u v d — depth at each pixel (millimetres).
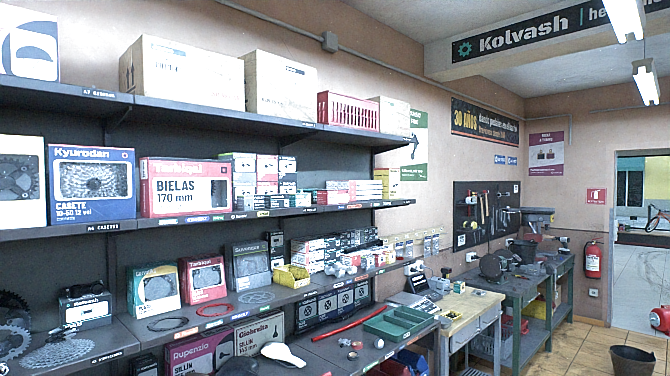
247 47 1737
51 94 948
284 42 1899
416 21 2497
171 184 1172
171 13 1475
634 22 1700
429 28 2613
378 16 2417
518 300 2901
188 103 1185
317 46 2072
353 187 1979
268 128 1576
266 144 1825
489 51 2551
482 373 2889
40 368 943
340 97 1734
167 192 1162
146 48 1102
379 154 2525
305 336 1928
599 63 3424
